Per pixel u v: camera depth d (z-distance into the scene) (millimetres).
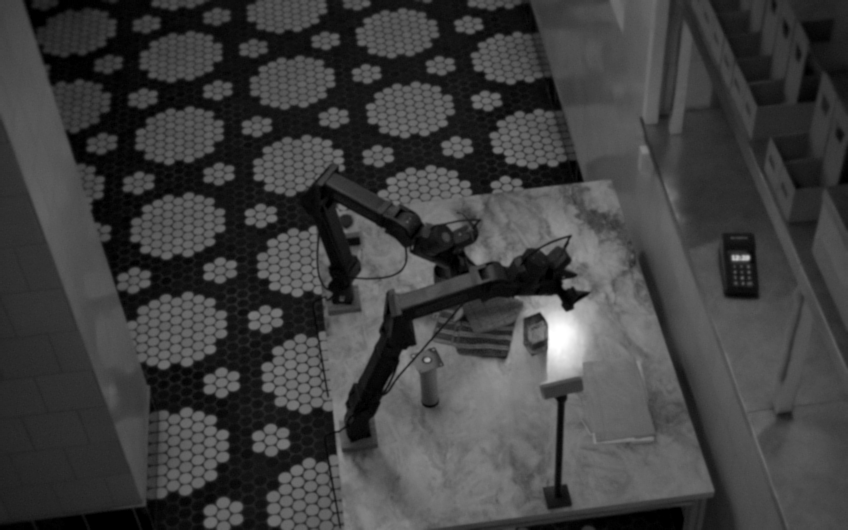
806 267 2576
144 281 4832
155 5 6037
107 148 5359
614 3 4042
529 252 2980
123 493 3923
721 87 2976
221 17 5946
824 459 2825
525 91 5476
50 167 3281
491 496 3166
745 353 3037
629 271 3651
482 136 5294
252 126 5409
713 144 3537
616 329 3509
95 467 3816
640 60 3739
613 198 3855
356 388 3193
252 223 5014
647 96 3533
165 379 4506
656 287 3882
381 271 3699
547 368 3429
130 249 4950
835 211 2435
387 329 3033
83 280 3507
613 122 4224
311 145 5308
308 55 5720
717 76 2999
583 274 3652
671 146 3540
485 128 5327
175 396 4453
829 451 2839
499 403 3358
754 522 3124
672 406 3324
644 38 3658
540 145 5239
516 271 2980
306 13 5935
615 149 4243
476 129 5325
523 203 3859
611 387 3360
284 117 5438
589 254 3704
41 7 6072
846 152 2747
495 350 3463
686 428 3275
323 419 4355
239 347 4589
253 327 4650
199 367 4536
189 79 5646
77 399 3589
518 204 3858
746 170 3460
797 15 3137
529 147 5234
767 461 2829
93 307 3593
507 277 3015
